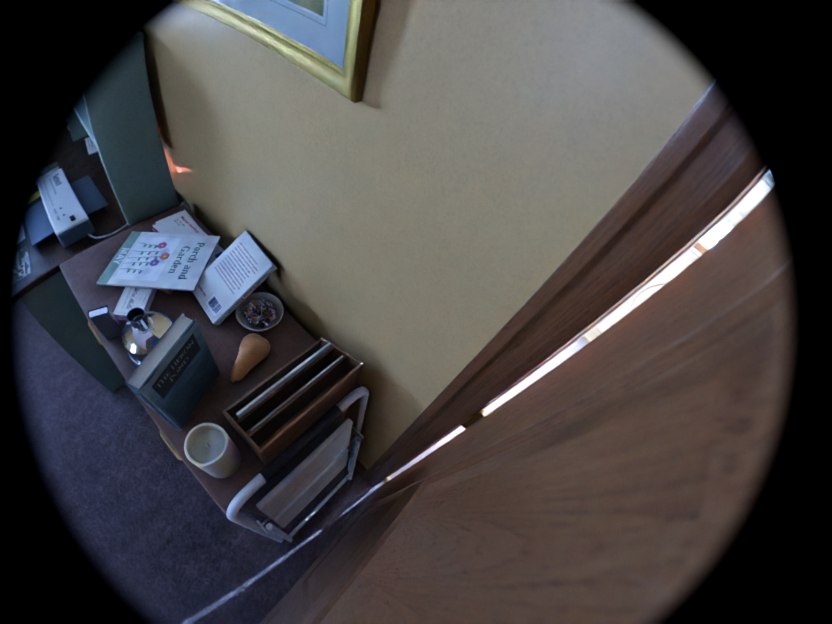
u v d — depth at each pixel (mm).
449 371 619
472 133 348
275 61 468
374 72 378
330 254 666
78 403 1308
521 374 484
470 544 258
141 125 794
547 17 243
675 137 223
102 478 1198
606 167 283
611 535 138
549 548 170
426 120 373
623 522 138
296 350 860
